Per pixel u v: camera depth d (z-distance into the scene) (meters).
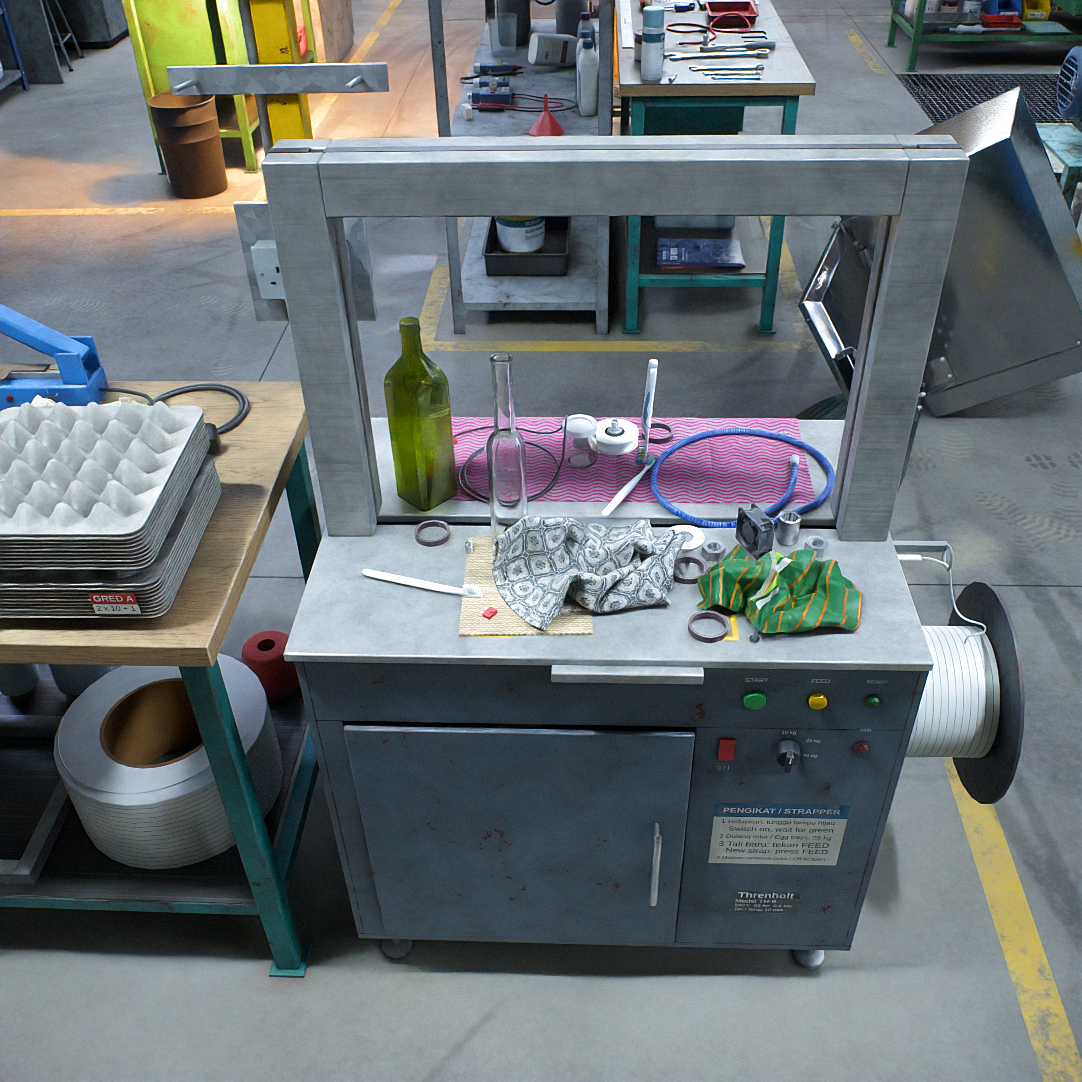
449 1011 1.874
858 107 5.880
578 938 1.827
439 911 1.795
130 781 1.804
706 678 1.447
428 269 4.314
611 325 3.896
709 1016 1.856
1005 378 3.196
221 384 1.899
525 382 3.586
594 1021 1.854
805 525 1.659
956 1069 1.773
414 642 1.452
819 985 1.896
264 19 1.495
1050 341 3.081
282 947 1.890
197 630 1.406
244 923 2.018
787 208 1.295
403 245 4.509
